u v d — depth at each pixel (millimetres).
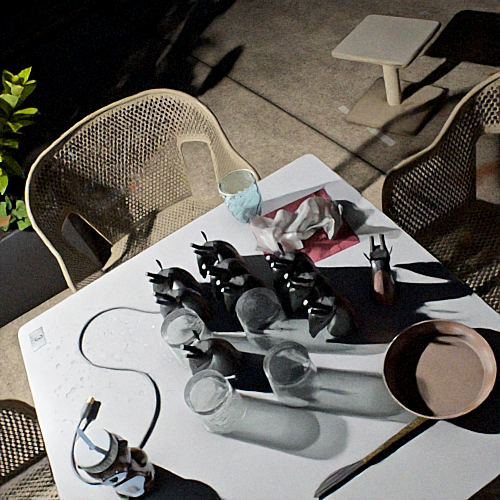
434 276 937
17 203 2061
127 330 1062
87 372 1020
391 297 918
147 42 3797
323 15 3297
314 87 2767
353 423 806
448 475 711
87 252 2231
